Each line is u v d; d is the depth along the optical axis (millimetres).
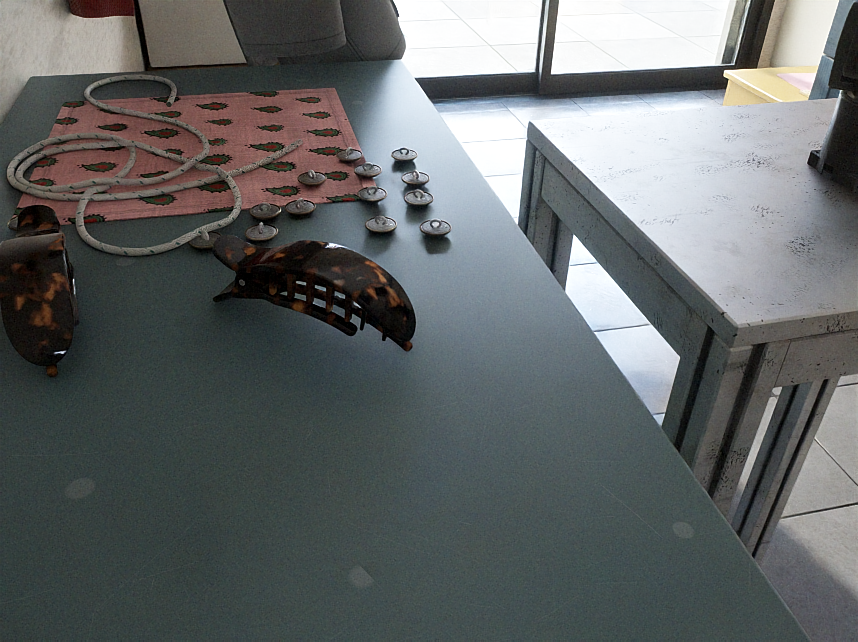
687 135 634
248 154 624
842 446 1683
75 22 1059
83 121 676
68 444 349
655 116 669
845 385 1861
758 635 277
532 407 377
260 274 413
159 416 366
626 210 517
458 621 279
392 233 521
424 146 650
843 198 540
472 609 283
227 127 672
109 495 324
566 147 606
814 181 563
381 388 386
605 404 380
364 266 402
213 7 1726
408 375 395
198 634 272
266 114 701
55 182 573
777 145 620
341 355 408
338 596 286
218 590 287
